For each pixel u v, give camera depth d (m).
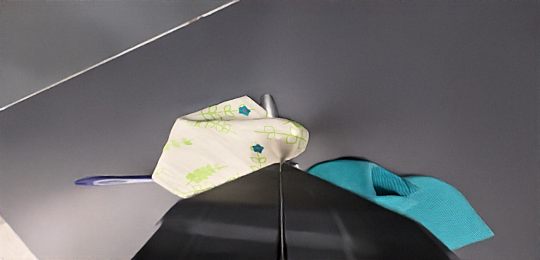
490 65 0.126
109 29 0.119
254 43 0.137
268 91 0.142
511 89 0.127
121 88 0.151
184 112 0.150
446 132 0.135
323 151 0.145
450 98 0.132
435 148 0.138
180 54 0.143
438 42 0.127
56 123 0.161
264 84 0.141
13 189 0.176
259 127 0.119
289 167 0.079
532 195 0.137
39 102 0.160
